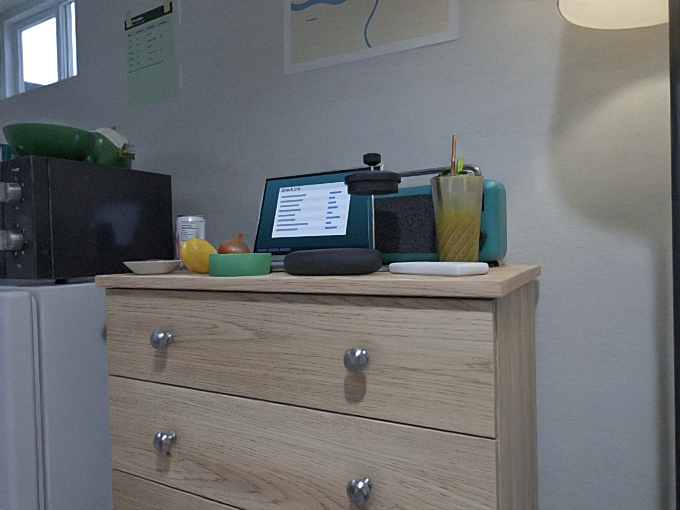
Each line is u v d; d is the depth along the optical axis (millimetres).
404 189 895
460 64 989
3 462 869
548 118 911
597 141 872
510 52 941
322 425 683
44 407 915
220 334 774
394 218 900
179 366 821
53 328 929
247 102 1264
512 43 939
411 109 1044
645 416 848
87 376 989
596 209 876
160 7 1413
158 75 1424
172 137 1404
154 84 1434
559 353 913
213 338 781
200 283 776
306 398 695
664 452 835
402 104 1054
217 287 758
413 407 615
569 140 895
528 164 931
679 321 647
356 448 657
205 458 797
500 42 950
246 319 746
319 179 1130
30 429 889
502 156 954
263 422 735
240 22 1269
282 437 719
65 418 947
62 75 2011
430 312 601
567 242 901
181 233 1023
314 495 693
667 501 835
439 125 1015
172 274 874
